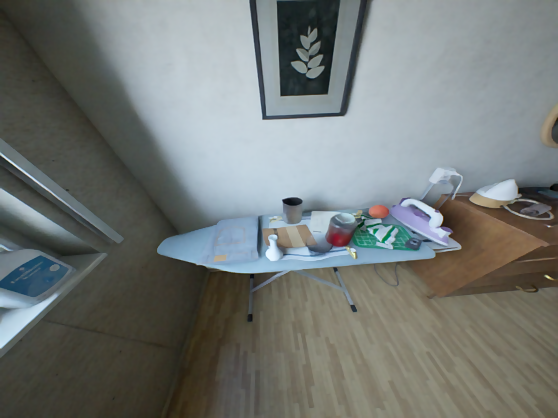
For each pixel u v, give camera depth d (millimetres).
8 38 413
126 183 706
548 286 1053
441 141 744
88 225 535
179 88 541
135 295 688
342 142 712
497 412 736
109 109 567
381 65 539
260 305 1175
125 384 604
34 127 441
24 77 433
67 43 454
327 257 616
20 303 398
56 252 551
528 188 935
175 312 929
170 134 637
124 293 640
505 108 664
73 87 519
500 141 766
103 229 554
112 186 642
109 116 581
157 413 729
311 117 614
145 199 803
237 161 737
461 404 759
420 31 490
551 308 1088
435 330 1007
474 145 771
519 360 878
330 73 530
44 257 438
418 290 1225
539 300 1133
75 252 560
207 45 477
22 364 376
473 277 854
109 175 635
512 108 666
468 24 487
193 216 957
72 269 496
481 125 706
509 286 984
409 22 475
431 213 683
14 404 359
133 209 727
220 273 1419
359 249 646
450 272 966
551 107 675
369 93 591
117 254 630
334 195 925
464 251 881
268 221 829
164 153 687
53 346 429
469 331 997
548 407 742
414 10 460
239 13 440
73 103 540
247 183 824
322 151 734
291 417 745
